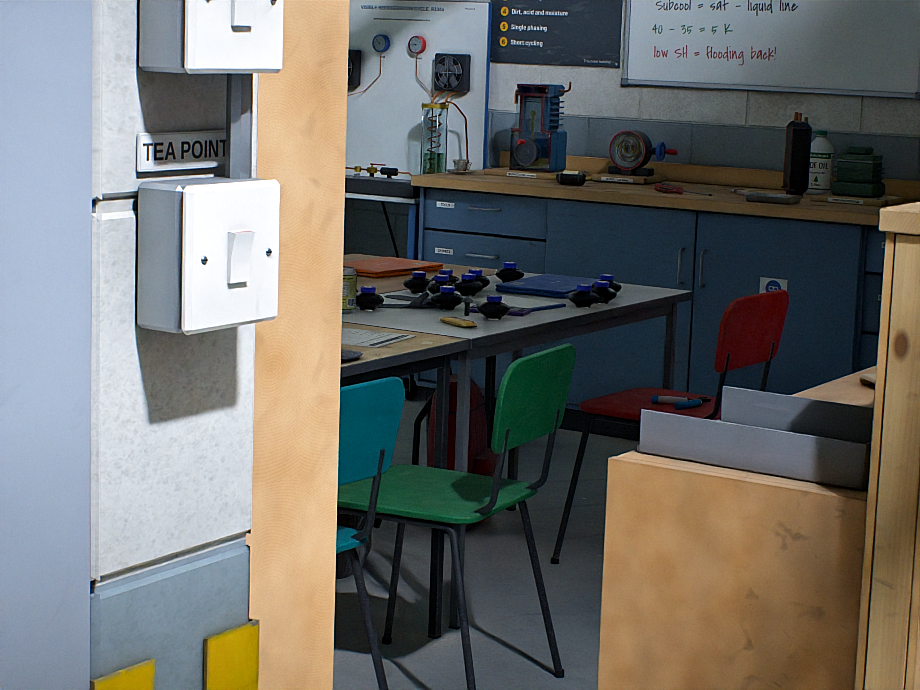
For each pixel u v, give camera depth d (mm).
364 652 4590
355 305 4968
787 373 6654
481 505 4176
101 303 1123
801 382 6630
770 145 7267
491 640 4712
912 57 6921
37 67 1059
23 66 1051
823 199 6776
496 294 5410
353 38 8156
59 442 1107
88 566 1140
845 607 2609
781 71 7194
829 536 2609
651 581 2764
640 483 2756
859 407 2888
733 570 2692
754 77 7254
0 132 1042
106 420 1139
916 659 2525
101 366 1130
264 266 1179
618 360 7003
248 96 1176
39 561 1105
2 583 1082
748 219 6666
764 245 6645
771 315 5276
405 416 7372
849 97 7079
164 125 1153
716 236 6738
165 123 1153
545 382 4183
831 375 6568
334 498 1605
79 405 1118
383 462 3827
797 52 7152
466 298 4978
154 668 1196
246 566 1269
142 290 1142
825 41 7089
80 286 1107
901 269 2470
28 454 1088
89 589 1143
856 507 2584
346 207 8355
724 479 2684
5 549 1081
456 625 4784
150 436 1173
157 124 1147
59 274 1092
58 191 1084
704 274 6779
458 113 7919
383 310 5035
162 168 1151
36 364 1085
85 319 1114
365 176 7743
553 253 7097
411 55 8010
